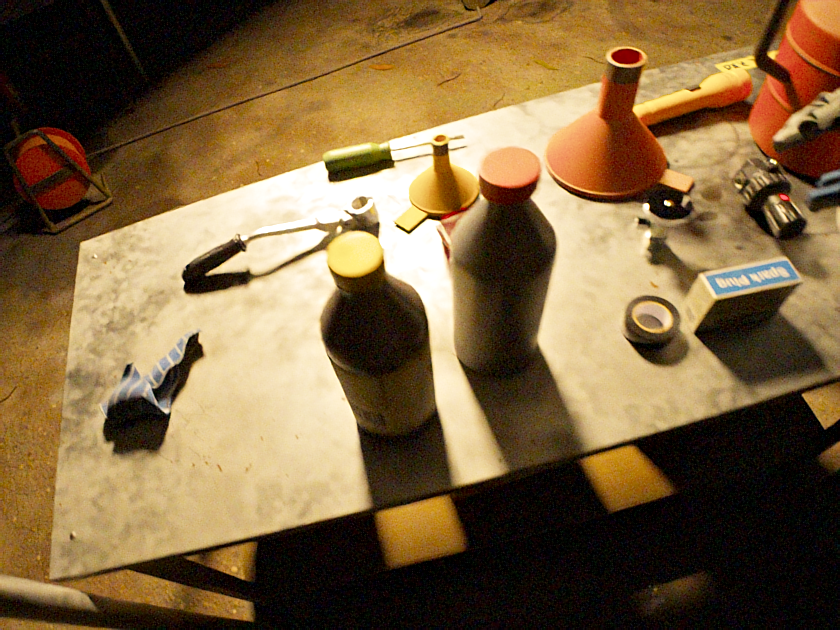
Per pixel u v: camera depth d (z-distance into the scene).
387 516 1.051
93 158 2.321
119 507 0.556
